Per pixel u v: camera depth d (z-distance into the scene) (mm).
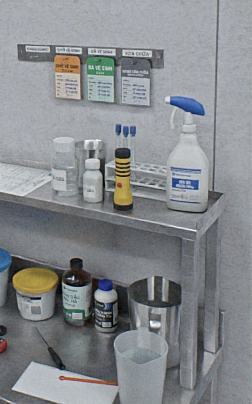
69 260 1901
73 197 1600
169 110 1613
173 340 1527
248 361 1636
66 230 1884
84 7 1690
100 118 1735
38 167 1830
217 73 1522
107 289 1693
